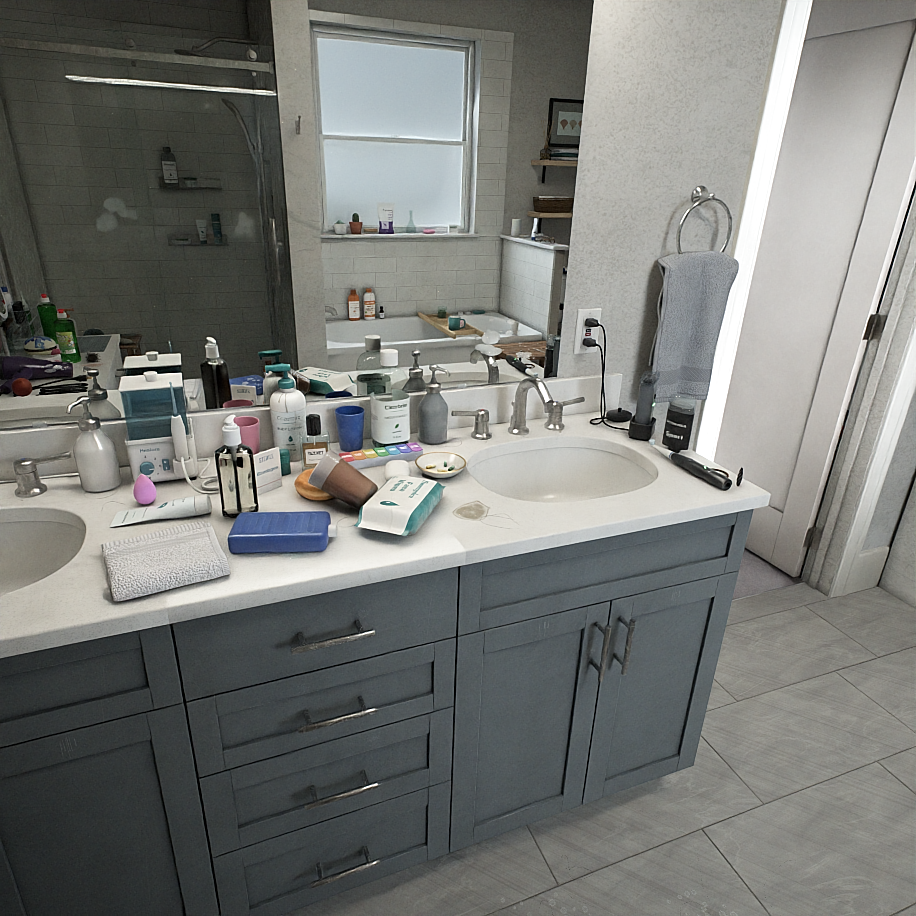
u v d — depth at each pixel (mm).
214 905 1254
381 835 1366
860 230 2224
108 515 1196
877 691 2116
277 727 1156
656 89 1518
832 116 2269
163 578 980
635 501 1304
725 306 1742
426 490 1216
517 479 1621
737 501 1326
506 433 1623
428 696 1252
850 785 1789
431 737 1298
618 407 1837
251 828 1214
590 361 1742
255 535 1079
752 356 2701
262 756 1159
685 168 1624
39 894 1106
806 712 2021
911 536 2504
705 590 1438
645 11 1440
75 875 1118
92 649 964
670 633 1463
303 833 1269
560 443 1624
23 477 1242
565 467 1651
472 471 1521
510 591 1237
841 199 2279
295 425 1396
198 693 1059
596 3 1396
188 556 1040
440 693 1261
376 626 1141
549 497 1653
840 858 1599
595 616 1339
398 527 1133
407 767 1317
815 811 1712
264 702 1115
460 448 1527
